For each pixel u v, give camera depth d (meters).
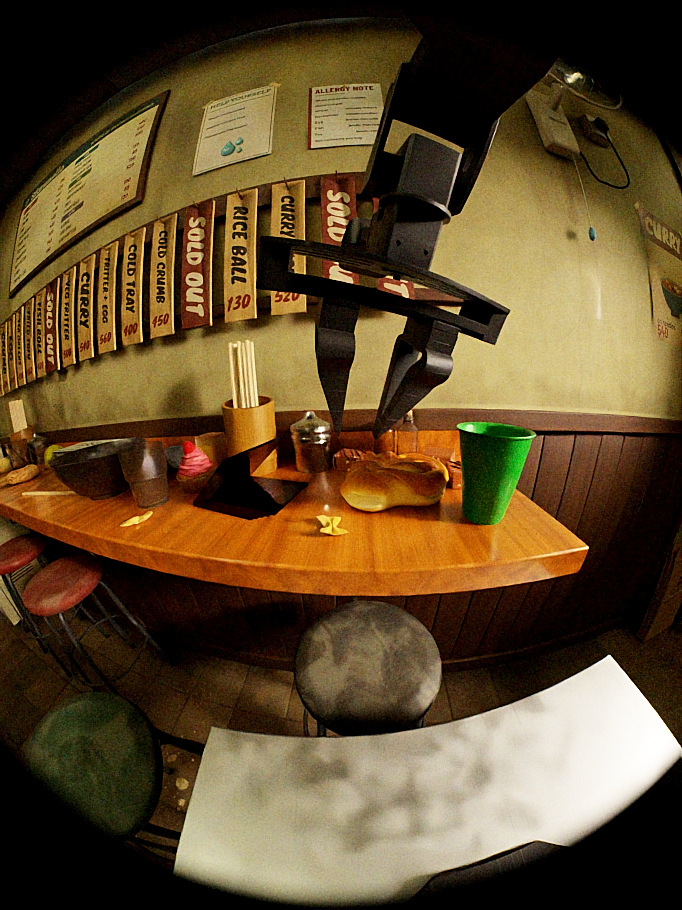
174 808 0.227
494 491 0.220
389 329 0.445
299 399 0.495
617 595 0.613
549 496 0.515
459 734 0.139
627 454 0.465
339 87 0.265
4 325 0.444
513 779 0.085
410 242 0.099
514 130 0.266
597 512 0.519
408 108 0.059
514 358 0.438
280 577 0.201
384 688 0.309
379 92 0.266
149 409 0.524
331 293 0.108
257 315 0.452
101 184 0.328
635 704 0.090
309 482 0.380
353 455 0.416
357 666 0.351
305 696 0.305
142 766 0.141
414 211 0.089
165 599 0.730
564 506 0.520
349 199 0.352
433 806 0.083
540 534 0.210
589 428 0.443
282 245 0.089
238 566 0.202
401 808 0.085
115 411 0.533
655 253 0.291
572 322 0.399
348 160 0.342
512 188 0.326
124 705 0.222
